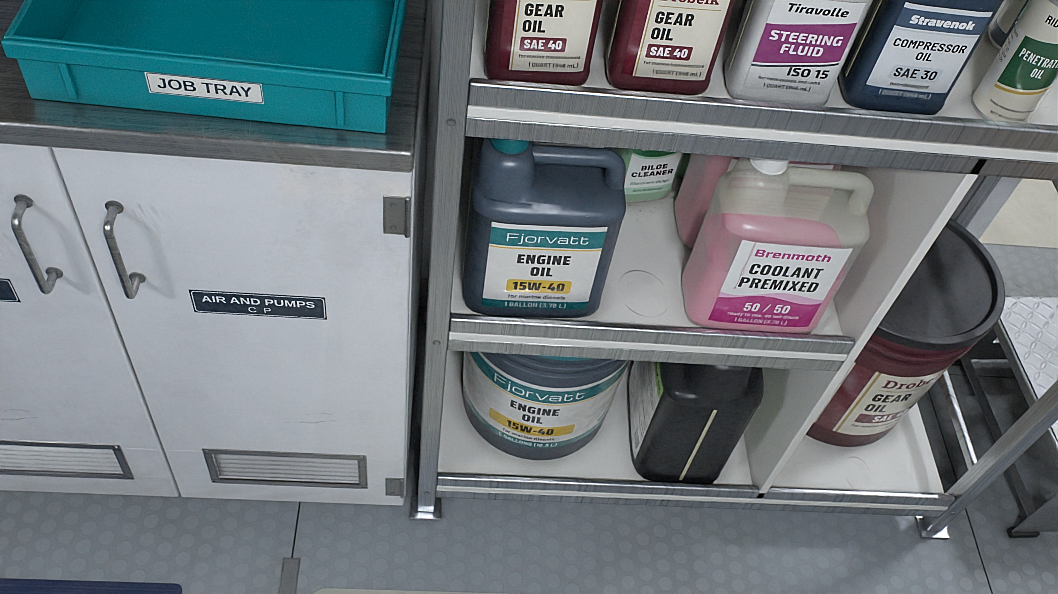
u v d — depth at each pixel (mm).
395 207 1043
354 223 1064
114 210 1029
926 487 1735
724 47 1086
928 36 965
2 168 992
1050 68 992
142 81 934
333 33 1062
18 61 918
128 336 1225
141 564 1589
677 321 1338
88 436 1419
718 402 1472
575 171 1192
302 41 1047
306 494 1574
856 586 1710
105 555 1592
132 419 1383
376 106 952
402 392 1336
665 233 1438
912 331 1490
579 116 988
